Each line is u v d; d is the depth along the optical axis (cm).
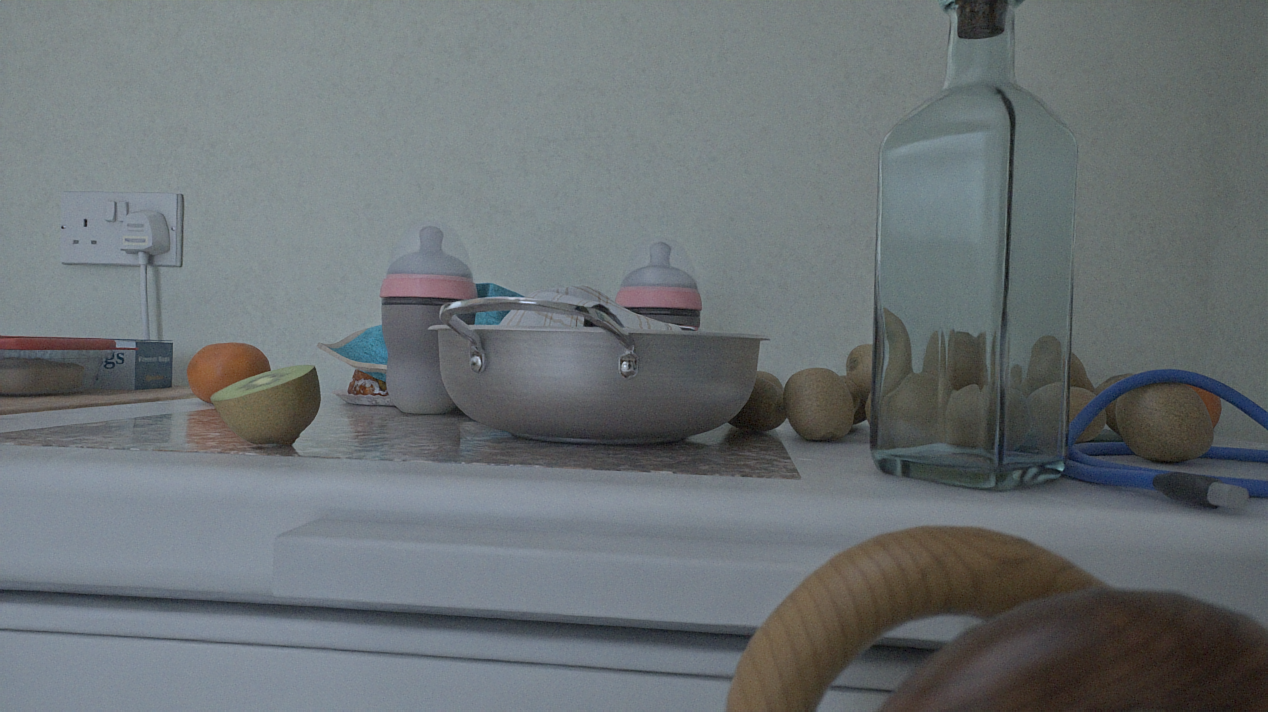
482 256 97.7
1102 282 89.8
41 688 39.3
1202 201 88.7
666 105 95.2
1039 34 90.5
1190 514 34.3
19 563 39.1
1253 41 82.8
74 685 39.1
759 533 35.1
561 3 96.5
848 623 21.5
